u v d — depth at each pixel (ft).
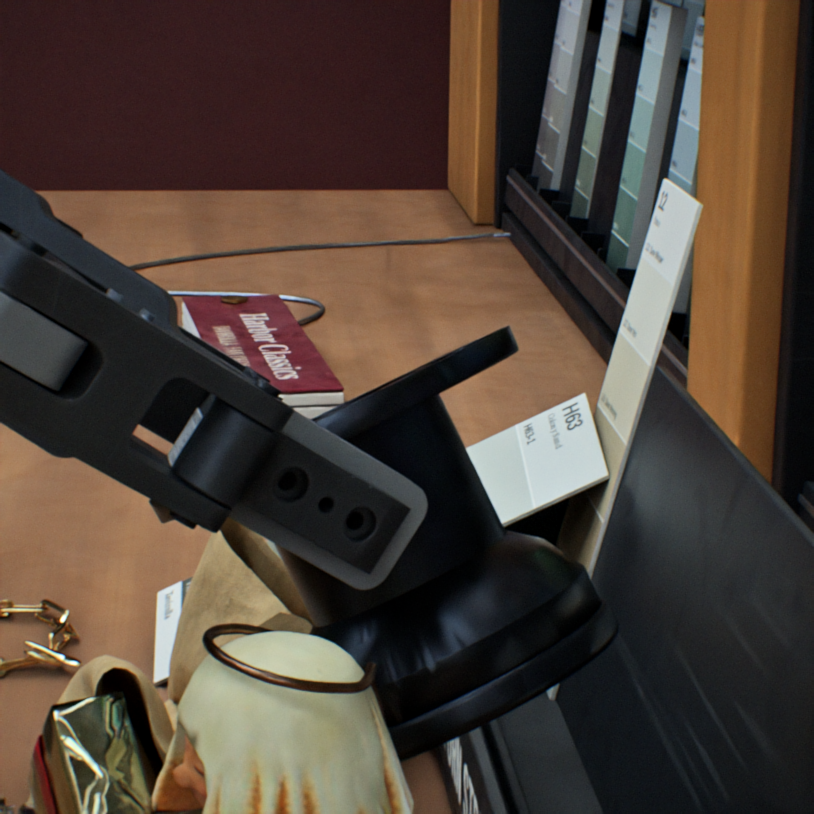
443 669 1.313
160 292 1.205
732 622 1.762
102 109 9.762
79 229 5.013
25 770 2.114
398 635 1.327
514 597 1.336
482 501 1.389
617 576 2.136
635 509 2.127
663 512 2.029
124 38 9.689
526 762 2.108
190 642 2.146
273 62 9.781
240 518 1.249
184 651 2.157
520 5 4.945
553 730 2.185
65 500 2.973
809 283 2.535
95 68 9.711
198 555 2.753
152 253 4.737
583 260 4.049
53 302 1.073
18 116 9.733
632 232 3.821
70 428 1.097
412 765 2.137
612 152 4.206
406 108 9.894
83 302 1.080
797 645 1.605
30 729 2.211
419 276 4.527
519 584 1.344
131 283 1.206
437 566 1.350
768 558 1.712
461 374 1.317
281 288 4.388
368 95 9.861
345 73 9.825
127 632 2.484
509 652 1.320
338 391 3.143
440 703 1.314
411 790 2.081
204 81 9.773
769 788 1.595
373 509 1.258
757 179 2.547
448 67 9.863
